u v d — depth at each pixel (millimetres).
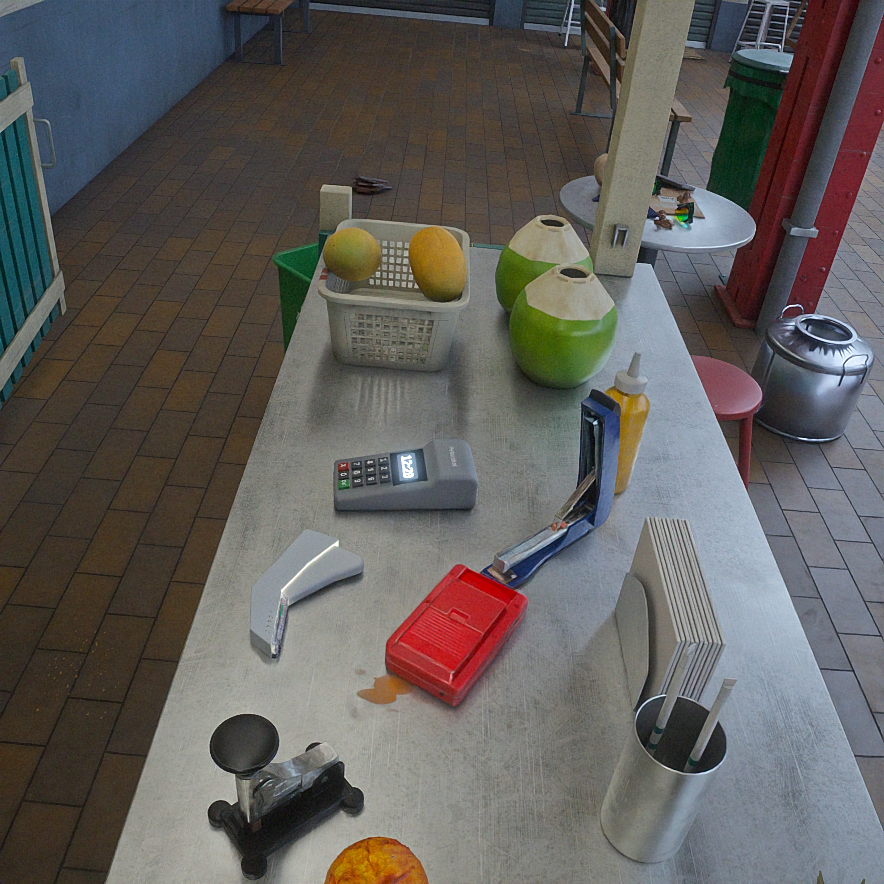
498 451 1129
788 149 3223
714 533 1029
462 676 789
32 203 2567
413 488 995
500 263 1389
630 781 644
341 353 1261
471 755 751
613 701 812
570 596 922
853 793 747
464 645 810
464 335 1381
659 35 1370
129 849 653
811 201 3171
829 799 741
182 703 769
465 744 760
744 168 3764
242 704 774
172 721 752
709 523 1043
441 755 749
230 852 660
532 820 705
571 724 787
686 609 750
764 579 969
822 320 2903
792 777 757
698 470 1132
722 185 3862
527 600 878
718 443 1189
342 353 1260
